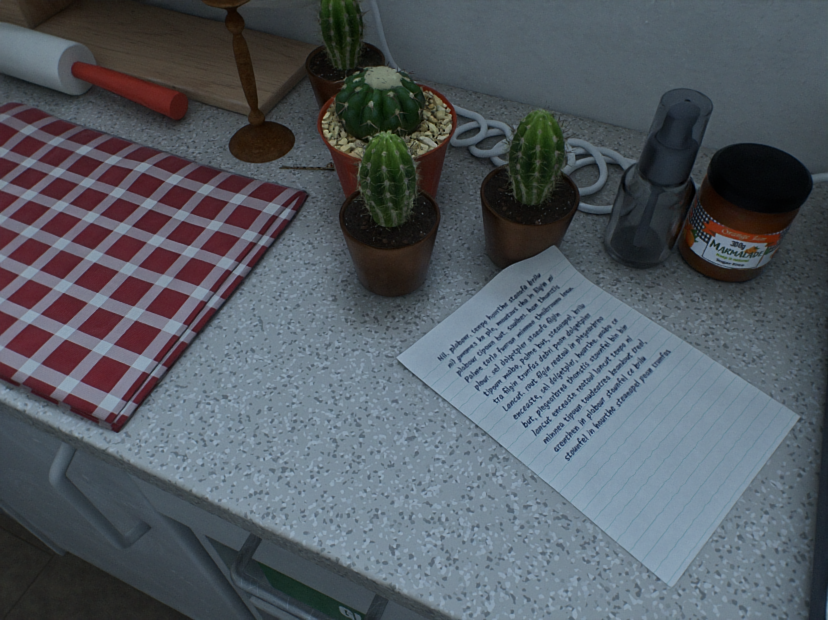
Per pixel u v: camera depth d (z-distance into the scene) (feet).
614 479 1.278
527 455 1.312
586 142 1.865
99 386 1.400
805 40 1.637
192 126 2.021
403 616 1.504
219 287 1.581
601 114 2.015
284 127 1.978
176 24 2.325
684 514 1.232
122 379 1.411
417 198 1.520
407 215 1.483
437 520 1.233
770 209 1.401
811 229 1.704
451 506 1.250
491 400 1.390
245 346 1.493
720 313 1.534
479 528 1.223
